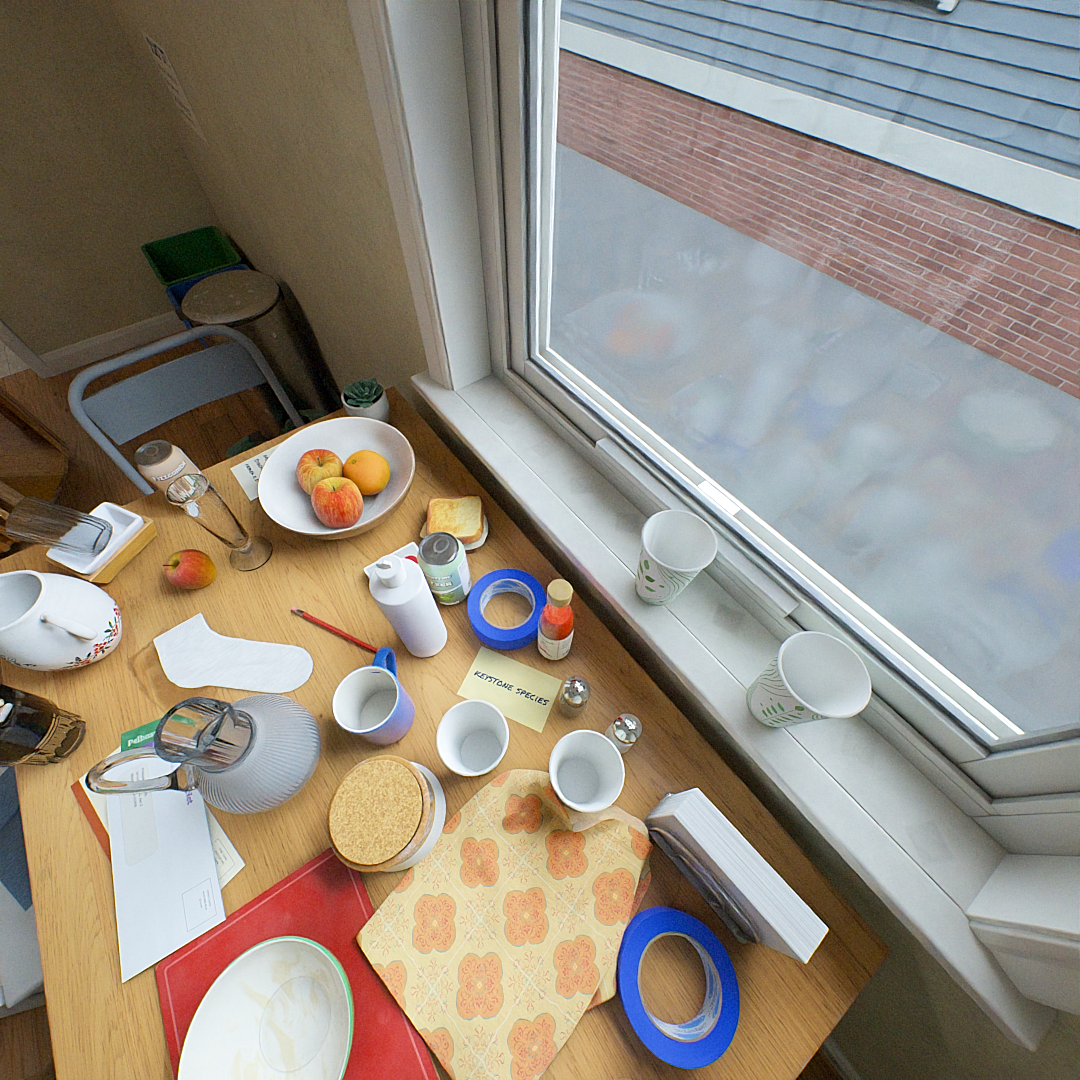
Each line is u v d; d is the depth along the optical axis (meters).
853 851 0.441
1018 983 0.386
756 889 0.422
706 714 0.641
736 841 0.441
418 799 0.485
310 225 0.992
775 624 0.543
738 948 0.499
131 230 2.016
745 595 0.560
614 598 0.585
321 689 0.649
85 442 1.954
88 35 1.621
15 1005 0.709
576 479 0.685
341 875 0.531
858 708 0.404
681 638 0.554
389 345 0.970
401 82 0.468
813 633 0.440
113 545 0.723
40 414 2.048
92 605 0.624
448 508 0.763
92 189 1.869
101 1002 0.482
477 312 0.708
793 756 0.485
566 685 0.565
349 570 0.749
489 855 0.534
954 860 0.437
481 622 0.658
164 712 0.635
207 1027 0.431
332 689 0.649
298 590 0.731
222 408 2.055
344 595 0.725
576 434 0.689
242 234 1.812
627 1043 0.461
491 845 0.542
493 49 0.455
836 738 0.494
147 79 1.762
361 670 0.566
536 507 0.659
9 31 1.528
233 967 0.442
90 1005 0.480
